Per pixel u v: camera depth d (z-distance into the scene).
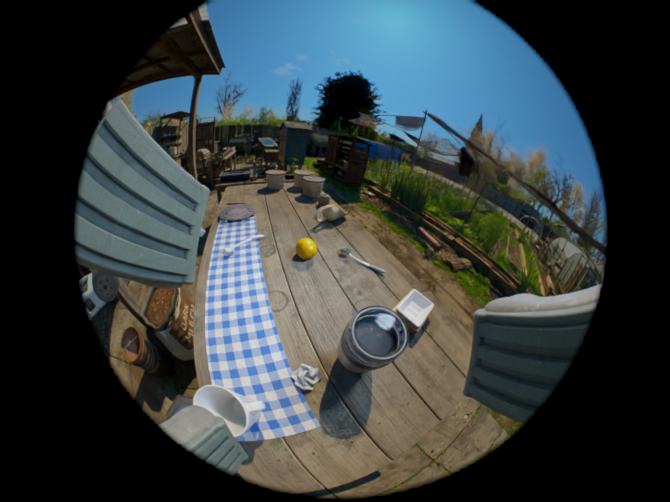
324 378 0.244
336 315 0.391
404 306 0.411
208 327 0.256
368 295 0.467
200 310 0.284
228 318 0.299
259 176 1.785
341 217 0.886
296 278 0.474
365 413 0.178
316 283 0.473
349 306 0.423
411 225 2.944
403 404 0.192
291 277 0.472
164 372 0.254
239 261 0.467
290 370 0.242
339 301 0.432
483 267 1.932
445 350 0.310
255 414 0.109
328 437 0.122
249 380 0.194
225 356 0.218
